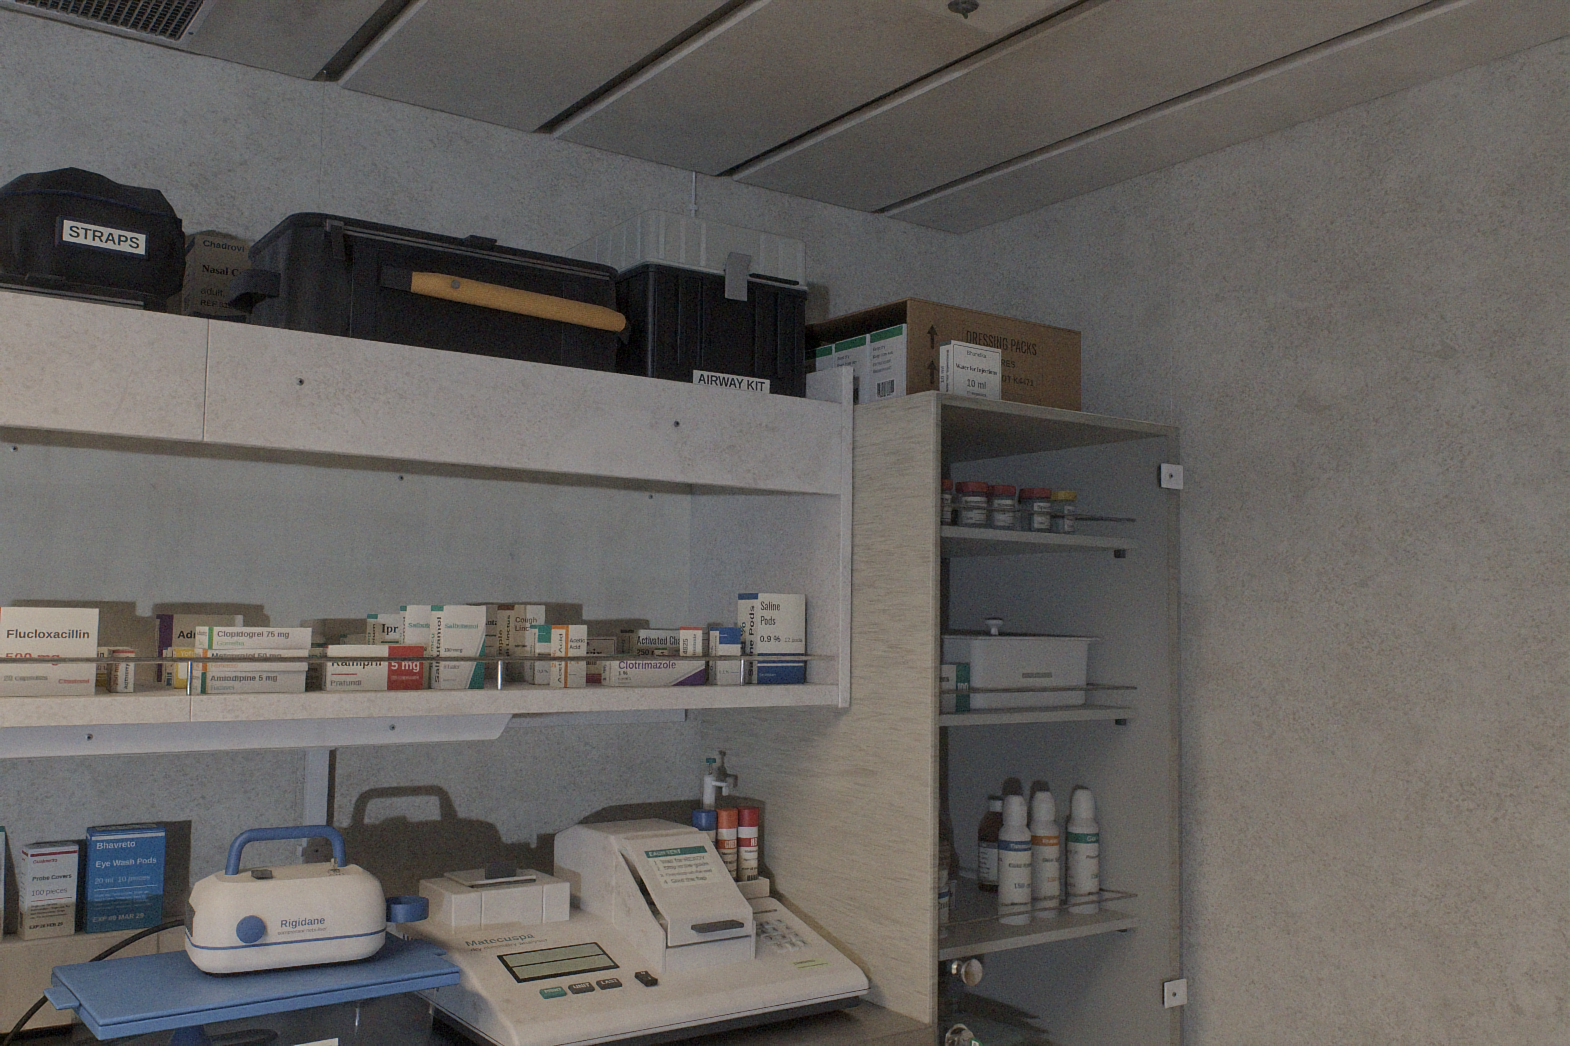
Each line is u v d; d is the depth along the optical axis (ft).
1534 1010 5.145
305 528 5.729
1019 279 7.589
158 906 5.169
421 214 6.113
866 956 5.639
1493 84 5.468
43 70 5.262
